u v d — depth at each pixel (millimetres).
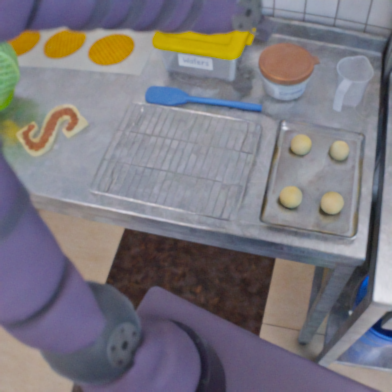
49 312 358
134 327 452
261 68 955
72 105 984
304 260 916
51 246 361
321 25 1075
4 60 883
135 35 1117
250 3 450
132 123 975
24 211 325
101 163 899
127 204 879
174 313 648
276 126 979
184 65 1011
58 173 910
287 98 1008
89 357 408
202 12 410
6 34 273
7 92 938
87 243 1775
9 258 316
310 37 1105
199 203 884
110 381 459
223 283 1715
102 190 892
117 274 1717
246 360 619
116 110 993
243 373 610
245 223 866
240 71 1056
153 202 882
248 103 989
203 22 423
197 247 1782
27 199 333
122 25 359
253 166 928
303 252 863
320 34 1089
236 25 455
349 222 868
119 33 1116
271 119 988
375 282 816
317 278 1533
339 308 1474
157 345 486
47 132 945
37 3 280
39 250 341
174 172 893
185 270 1735
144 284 1702
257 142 930
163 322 539
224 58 949
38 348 379
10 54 904
